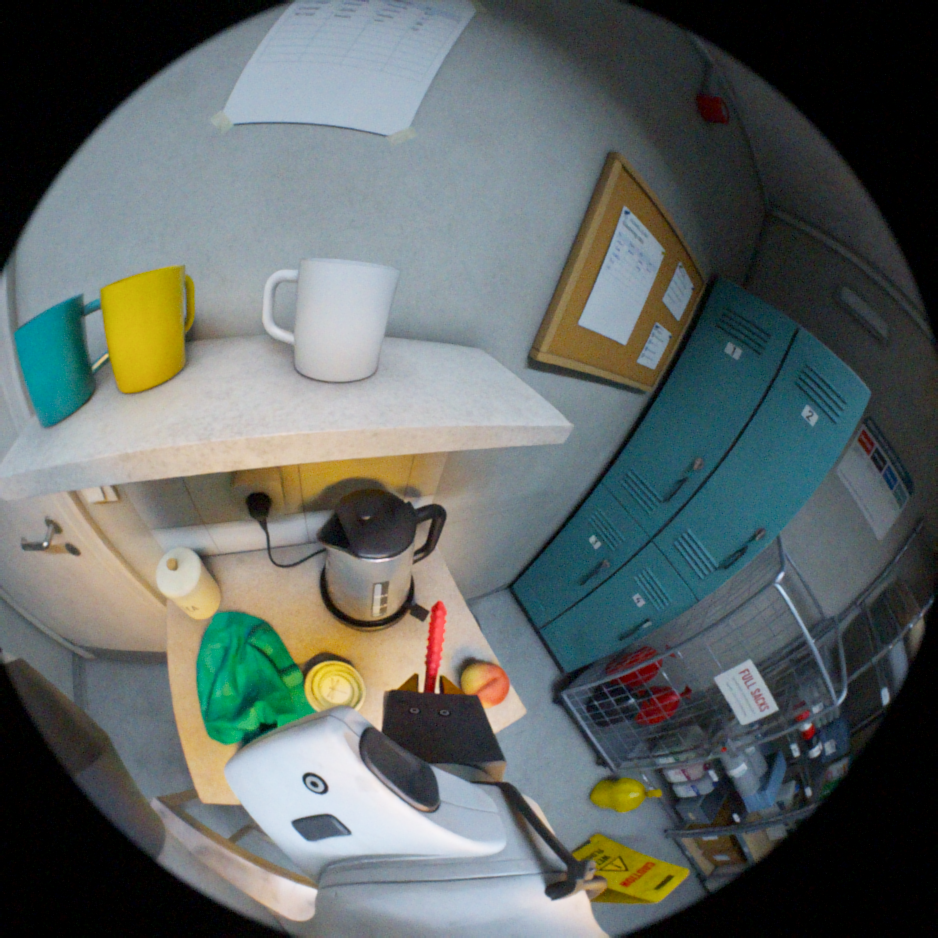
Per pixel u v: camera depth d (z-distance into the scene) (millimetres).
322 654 374
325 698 313
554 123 170
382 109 121
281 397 171
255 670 293
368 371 217
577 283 375
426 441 203
